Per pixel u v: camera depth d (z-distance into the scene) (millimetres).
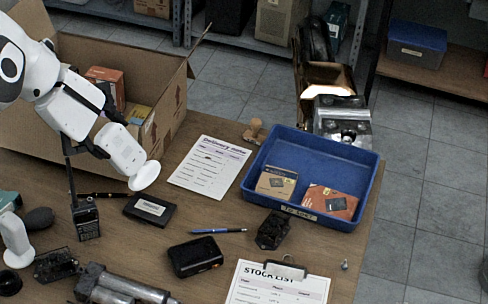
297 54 2841
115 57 1678
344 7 3187
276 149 1666
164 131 1579
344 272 1384
